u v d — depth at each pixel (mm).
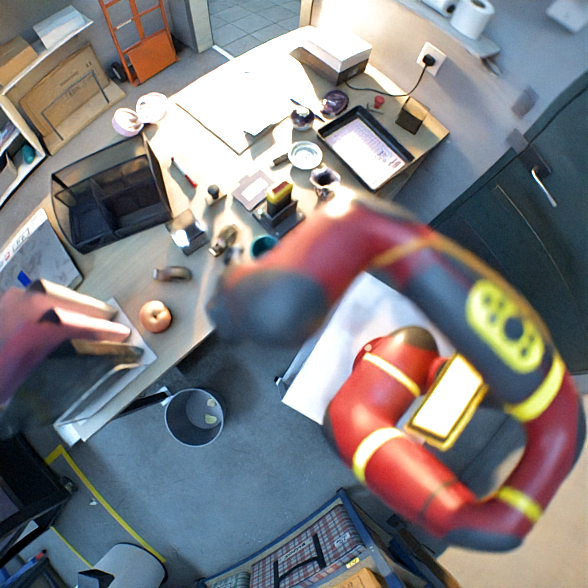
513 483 282
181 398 1498
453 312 318
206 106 1002
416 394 616
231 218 939
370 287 1024
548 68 457
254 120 994
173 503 1516
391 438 505
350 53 901
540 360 290
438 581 836
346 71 969
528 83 546
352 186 964
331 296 334
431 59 799
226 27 2069
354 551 1027
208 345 1665
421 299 339
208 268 912
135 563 1235
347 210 341
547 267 1000
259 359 1659
